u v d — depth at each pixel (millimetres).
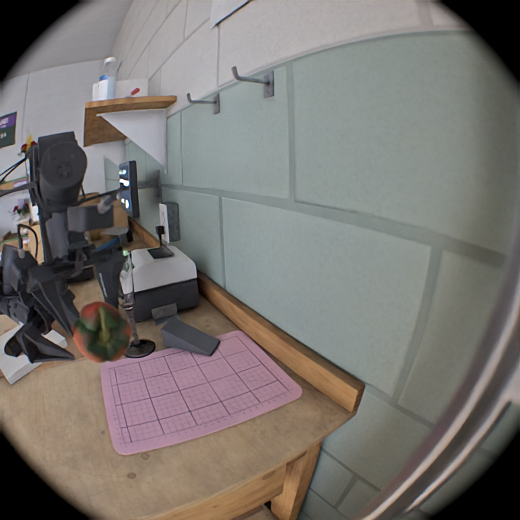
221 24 454
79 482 202
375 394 343
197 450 300
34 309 313
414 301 278
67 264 305
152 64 880
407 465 108
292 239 431
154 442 300
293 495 464
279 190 433
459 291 229
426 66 194
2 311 304
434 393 260
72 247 293
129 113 724
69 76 2201
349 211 332
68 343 487
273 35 350
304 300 435
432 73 192
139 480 236
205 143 604
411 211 262
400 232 280
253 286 552
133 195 804
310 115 343
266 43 368
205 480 253
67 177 251
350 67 269
